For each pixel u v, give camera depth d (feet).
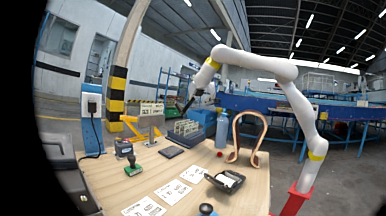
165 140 1.859
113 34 8.097
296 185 1.450
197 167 1.296
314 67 48.083
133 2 15.792
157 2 17.320
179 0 17.451
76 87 4.625
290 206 1.252
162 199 0.604
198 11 20.964
